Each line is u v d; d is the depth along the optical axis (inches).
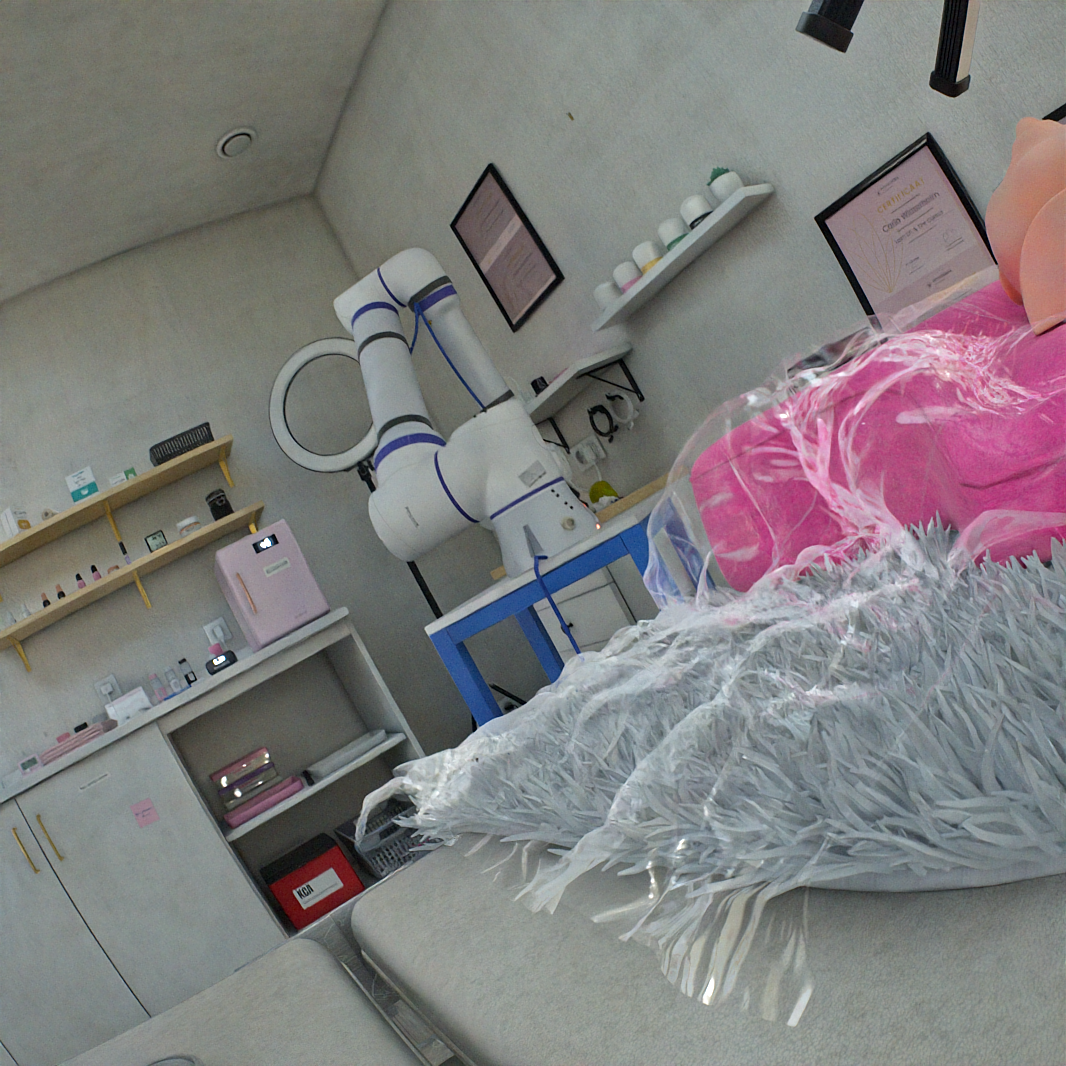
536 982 9.10
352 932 16.67
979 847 5.41
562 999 8.38
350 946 16.43
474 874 14.25
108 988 62.56
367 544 109.60
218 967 68.99
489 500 54.76
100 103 69.83
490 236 87.14
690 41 54.13
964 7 18.93
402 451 57.72
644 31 57.01
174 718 75.43
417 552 58.03
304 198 118.84
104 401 96.71
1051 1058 3.48
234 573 84.72
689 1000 7.09
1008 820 5.39
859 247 51.32
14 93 58.62
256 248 112.82
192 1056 9.77
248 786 87.94
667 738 11.85
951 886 6.10
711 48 53.01
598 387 84.73
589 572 47.59
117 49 63.37
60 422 93.03
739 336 65.91
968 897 5.96
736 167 57.50
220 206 107.38
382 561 109.96
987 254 42.68
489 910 12.21
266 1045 10.11
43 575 87.59
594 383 84.97
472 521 56.76
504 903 12.20
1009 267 14.83
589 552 47.41
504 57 71.64
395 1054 9.08
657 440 80.77
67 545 90.08
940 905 6.14
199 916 69.88
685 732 11.78
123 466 96.14
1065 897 4.96
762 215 57.89
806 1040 5.48
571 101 67.90
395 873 17.56
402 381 62.36
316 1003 11.24
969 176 41.90
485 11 70.07
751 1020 6.21
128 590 92.74
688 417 75.62
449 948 11.41
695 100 57.09
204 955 68.74
